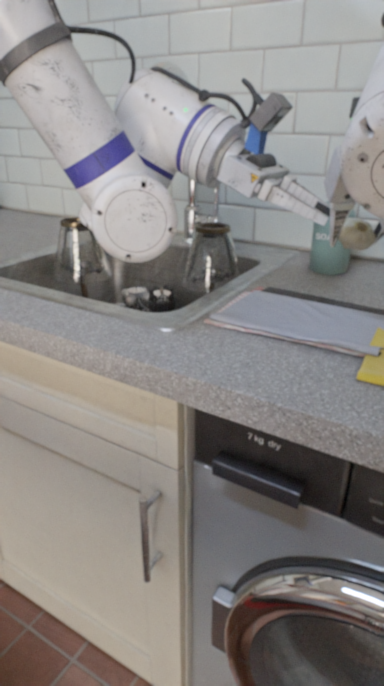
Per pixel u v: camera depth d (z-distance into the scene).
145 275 1.161
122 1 1.059
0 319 0.693
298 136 0.968
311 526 0.618
